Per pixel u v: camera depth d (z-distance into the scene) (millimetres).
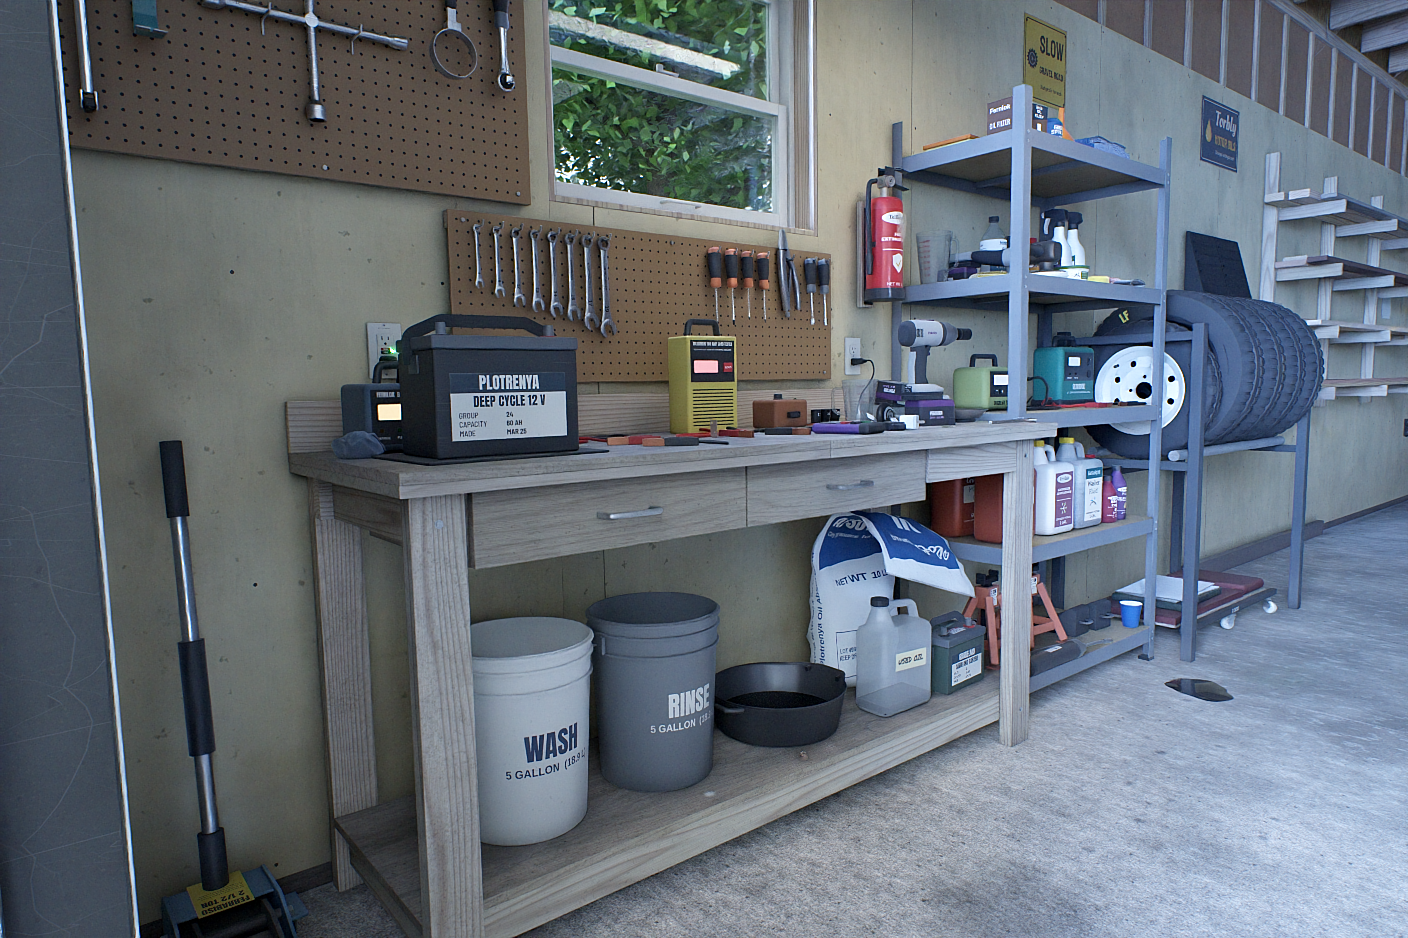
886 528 2378
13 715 447
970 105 3020
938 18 2878
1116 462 3279
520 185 1956
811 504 1857
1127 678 2973
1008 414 2531
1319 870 1800
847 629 2437
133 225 1526
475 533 1378
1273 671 3017
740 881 1799
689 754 1865
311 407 1712
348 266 1758
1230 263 4358
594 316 2075
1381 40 5475
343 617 1752
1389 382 5286
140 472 1558
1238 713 2647
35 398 444
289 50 1642
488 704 1604
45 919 461
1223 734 2493
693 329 2292
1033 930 1621
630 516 1514
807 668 2346
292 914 1491
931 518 2835
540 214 2018
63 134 426
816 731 2079
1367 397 5993
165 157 1529
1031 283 2505
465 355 1420
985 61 3057
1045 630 2957
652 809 1779
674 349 2107
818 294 2577
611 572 2209
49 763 458
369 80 1736
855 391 2714
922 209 2893
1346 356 5788
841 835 1974
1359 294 5873
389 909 1613
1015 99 2438
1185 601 3122
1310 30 4994
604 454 1524
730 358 2139
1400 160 6319
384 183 1768
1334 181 5258
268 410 1683
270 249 1666
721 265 2291
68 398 452
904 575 2310
